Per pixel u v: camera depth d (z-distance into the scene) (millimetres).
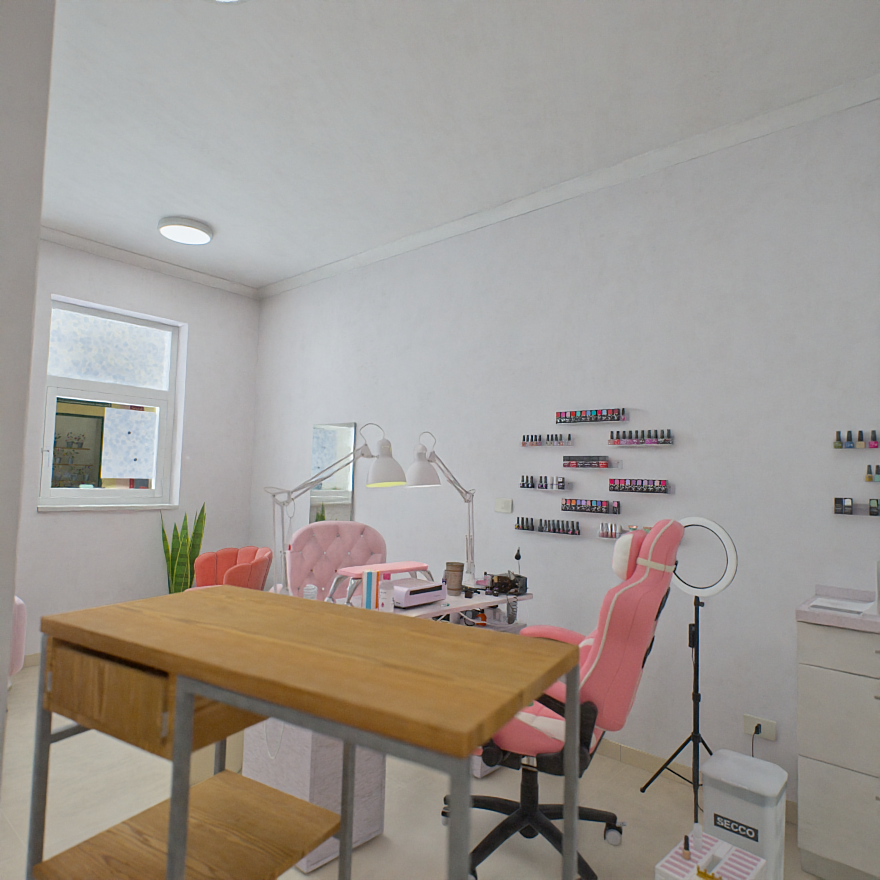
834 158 2377
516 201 3337
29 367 1219
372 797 2128
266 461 4963
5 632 1182
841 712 1935
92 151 2975
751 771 1941
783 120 2488
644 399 2835
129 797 2359
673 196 2803
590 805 2404
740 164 2613
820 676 1979
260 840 1343
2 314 1186
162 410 4708
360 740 836
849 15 1979
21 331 1209
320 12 2036
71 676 1201
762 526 2466
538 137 2736
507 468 3337
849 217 2330
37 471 3922
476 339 3544
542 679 997
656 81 2332
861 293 2289
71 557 4065
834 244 2358
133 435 4571
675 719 2648
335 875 1937
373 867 1982
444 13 2024
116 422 4481
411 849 2084
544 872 1983
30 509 3890
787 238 2471
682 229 2765
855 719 1910
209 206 3551
